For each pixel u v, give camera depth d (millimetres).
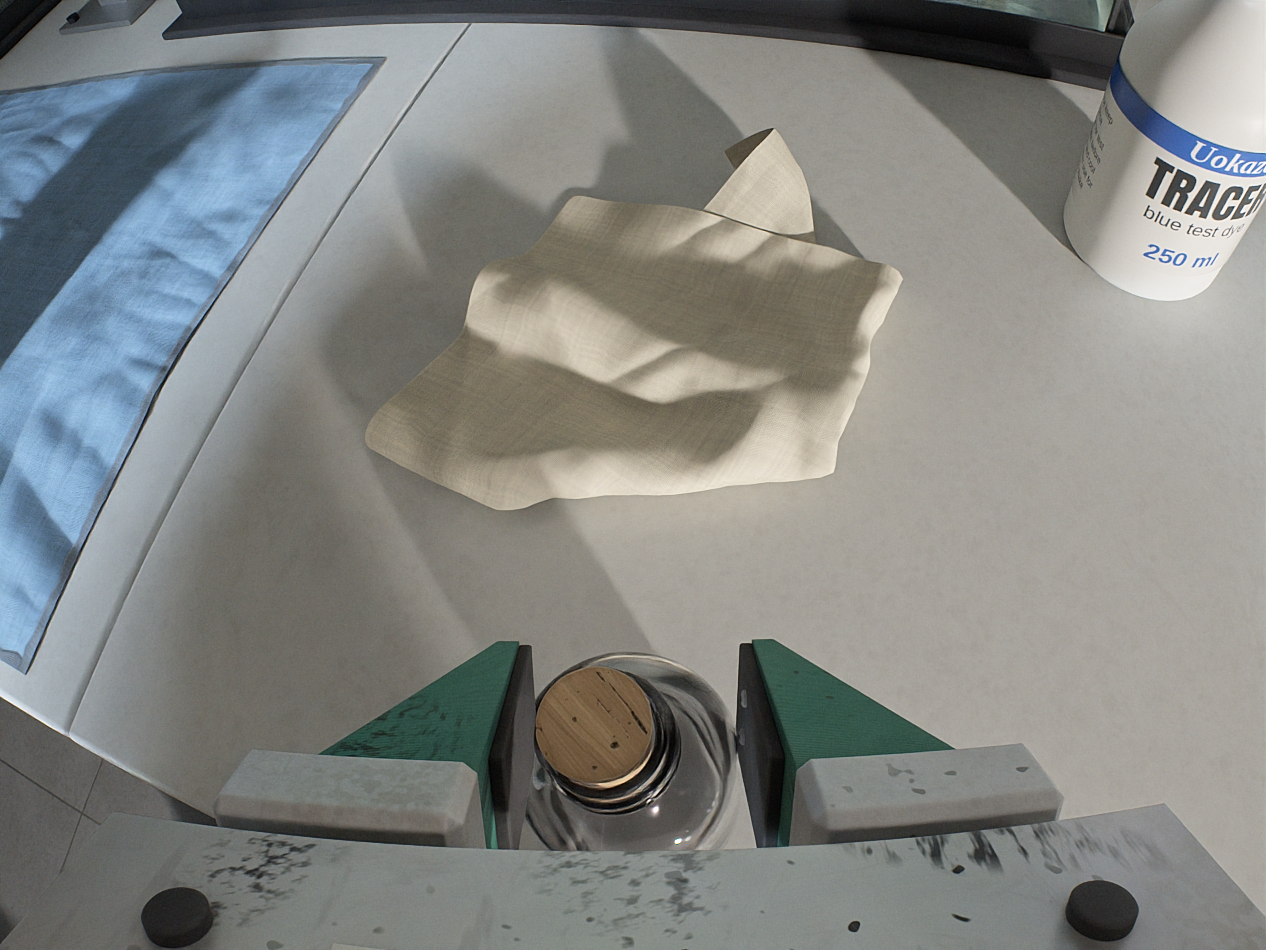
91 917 54
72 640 225
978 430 227
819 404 215
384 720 101
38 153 372
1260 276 243
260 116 346
